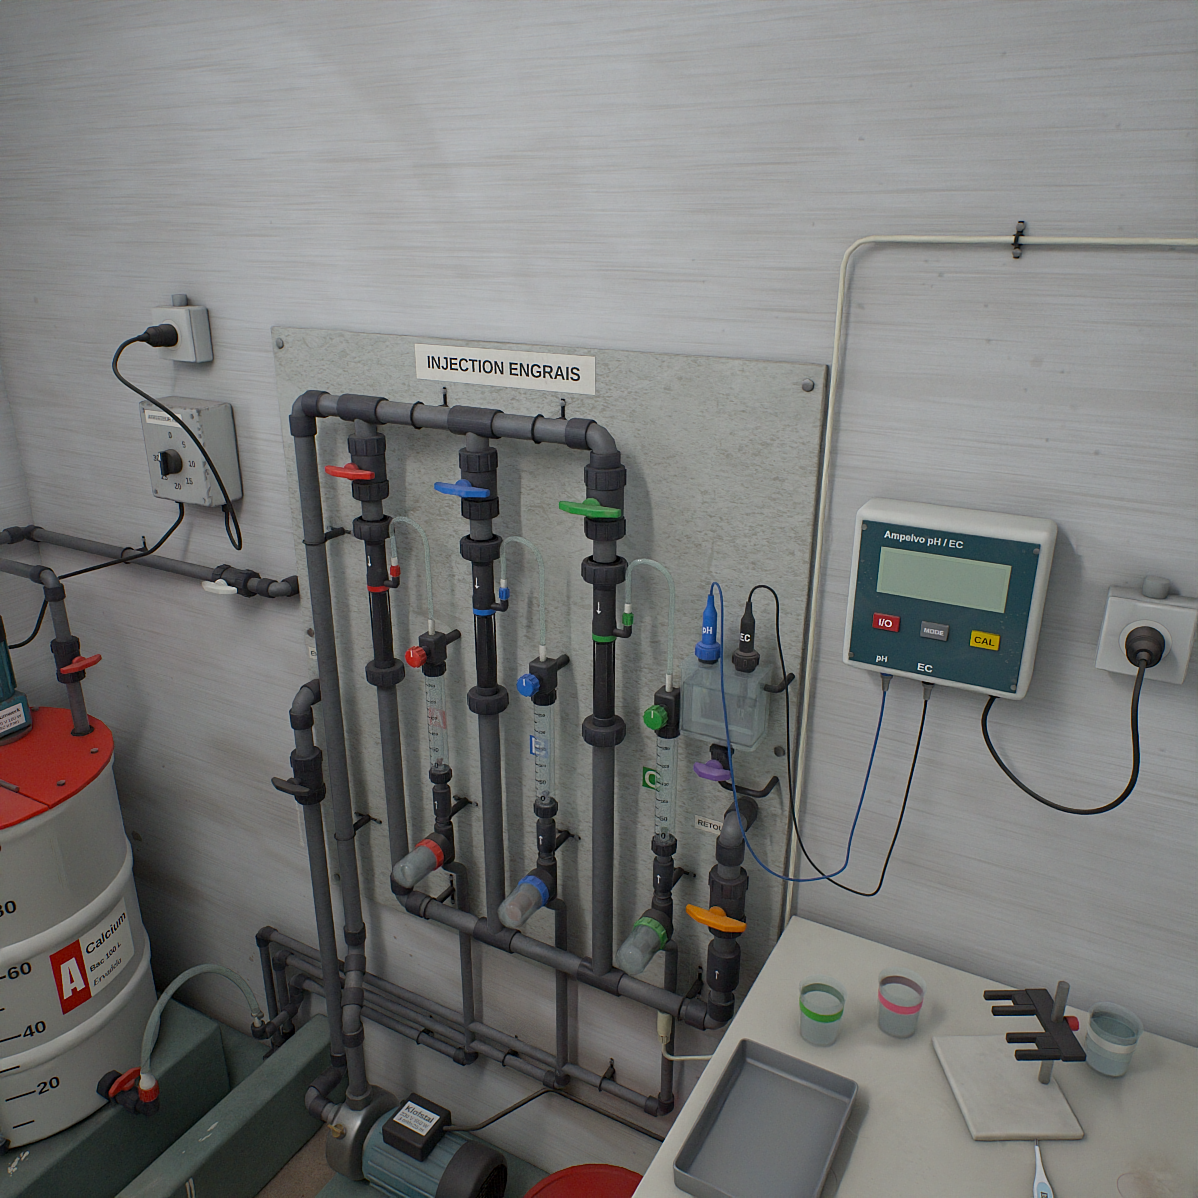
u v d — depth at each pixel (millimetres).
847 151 1100
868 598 1171
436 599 1588
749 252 1187
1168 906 1186
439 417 1375
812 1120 1100
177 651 1987
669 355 1265
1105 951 1242
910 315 1121
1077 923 1248
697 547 1331
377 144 1392
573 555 1433
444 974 1893
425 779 1732
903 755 1292
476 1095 1962
